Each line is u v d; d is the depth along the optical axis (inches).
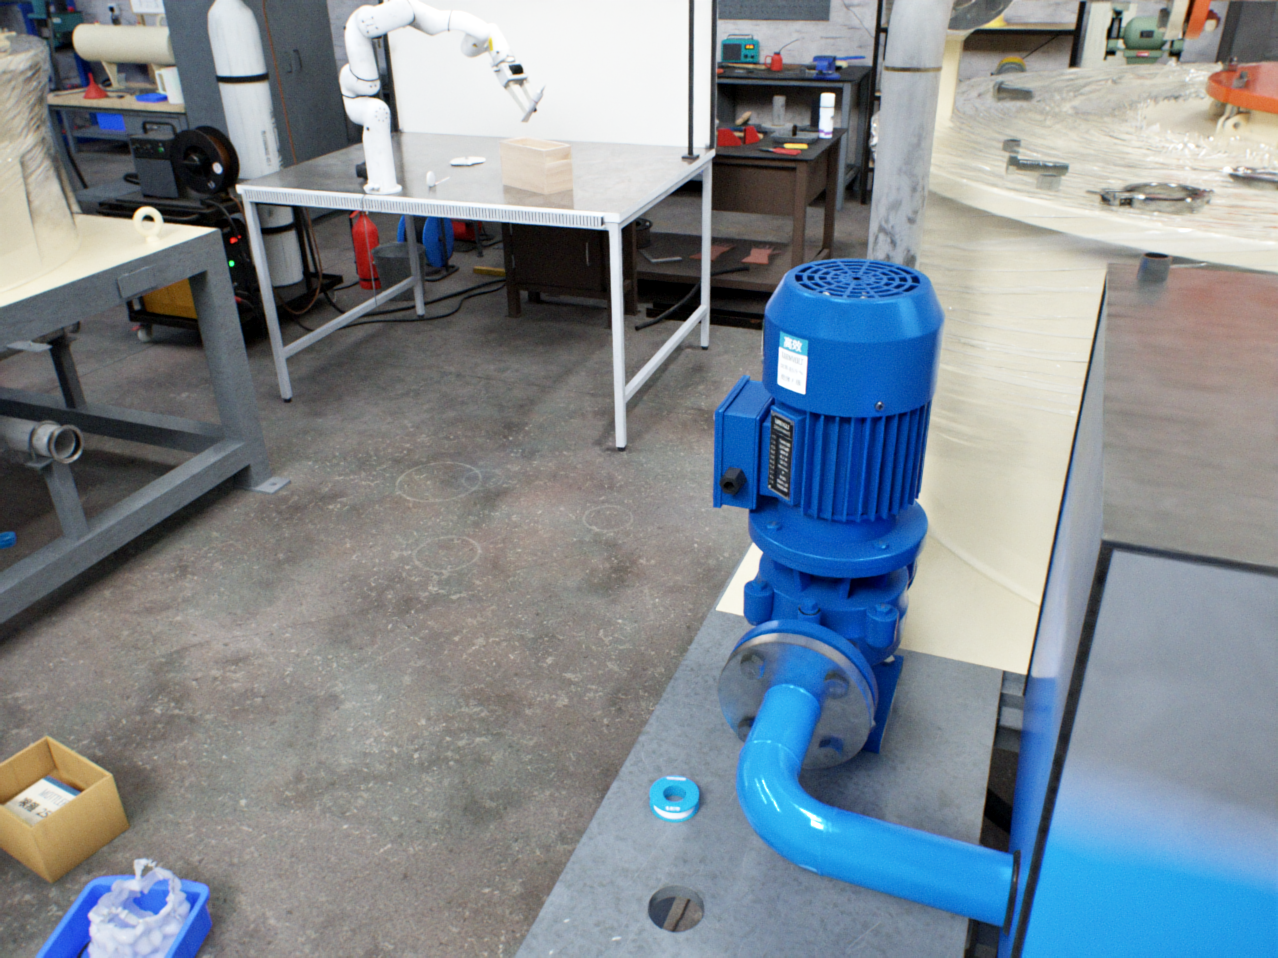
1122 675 25.24
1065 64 265.66
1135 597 24.23
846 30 280.42
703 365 183.87
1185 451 27.40
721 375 179.76
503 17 176.68
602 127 179.48
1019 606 58.02
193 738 102.06
